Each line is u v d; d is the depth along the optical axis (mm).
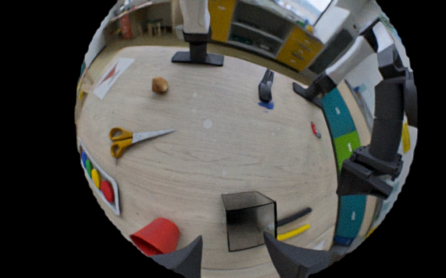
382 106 54
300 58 1523
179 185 136
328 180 241
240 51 1569
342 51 1222
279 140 254
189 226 100
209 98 245
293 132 284
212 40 1400
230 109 250
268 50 1672
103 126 93
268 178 197
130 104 156
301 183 212
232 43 1436
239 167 191
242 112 258
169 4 889
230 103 259
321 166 259
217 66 314
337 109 1172
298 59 1579
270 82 339
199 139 191
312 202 190
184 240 77
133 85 177
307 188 209
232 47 1537
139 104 168
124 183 81
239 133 228
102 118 96
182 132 185
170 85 222
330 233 130
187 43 1264
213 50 1346
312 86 366
